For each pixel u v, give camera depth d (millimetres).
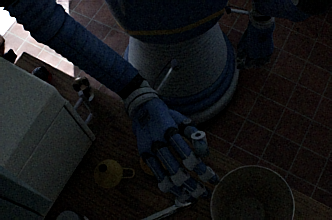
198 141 783
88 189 990
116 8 1341
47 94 750
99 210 966
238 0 2270
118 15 1370
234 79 1933
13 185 345
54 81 1128
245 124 1963
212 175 789
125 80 956
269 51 1446
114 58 919
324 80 2012
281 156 1878
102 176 972
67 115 843
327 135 1892
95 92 1099
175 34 1433
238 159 1896
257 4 1238
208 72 1724
